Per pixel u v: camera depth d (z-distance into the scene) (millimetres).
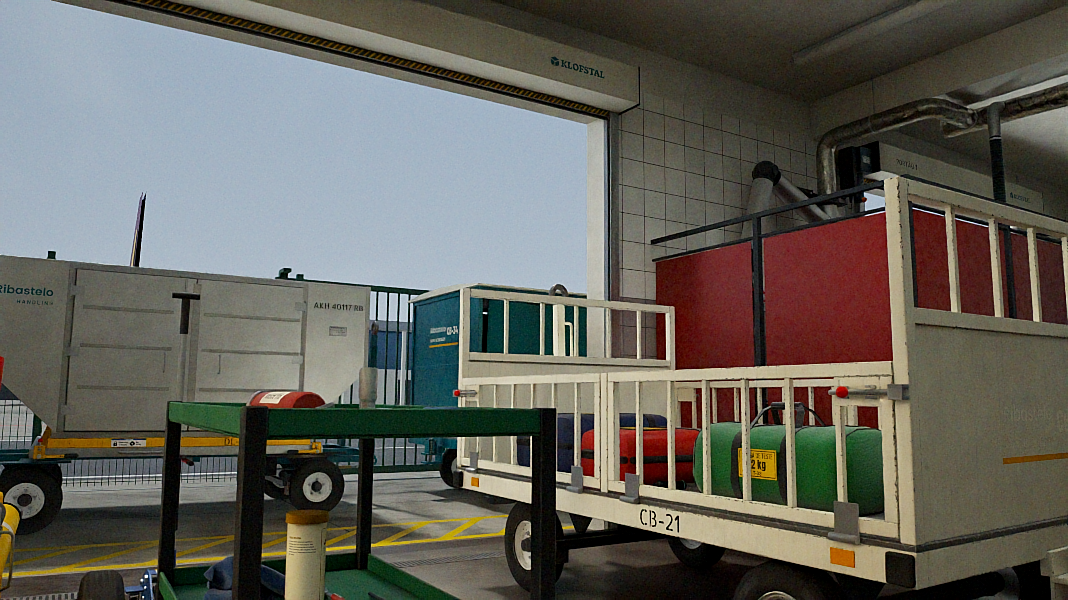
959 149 7801
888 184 1879
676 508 2439
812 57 5570
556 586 3567
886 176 6783
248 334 5249
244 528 905
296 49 4400
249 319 5263
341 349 5605
